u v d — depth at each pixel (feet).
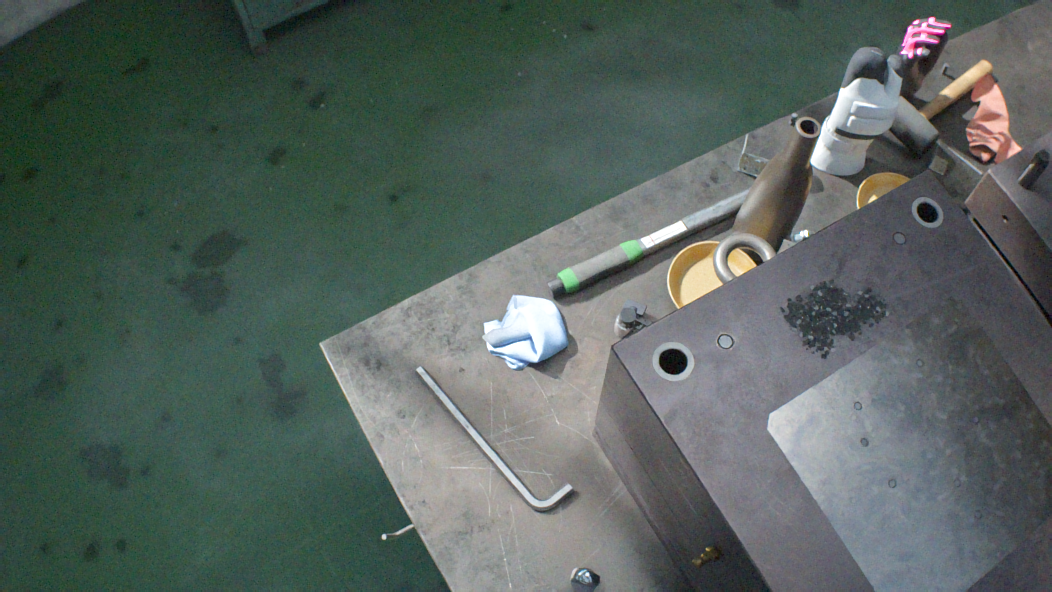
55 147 7.646
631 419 3.311
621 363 3.089
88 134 7.707
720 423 2.991
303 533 6.133
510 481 3.913
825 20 8.417
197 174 7.485
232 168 7.511
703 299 3.196
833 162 4.643
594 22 8.295
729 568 3.050
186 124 7.737
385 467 3.972
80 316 6.857
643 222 4.554
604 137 7.678
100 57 8.155
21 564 5.898
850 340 3.132
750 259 4.374
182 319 6.861
